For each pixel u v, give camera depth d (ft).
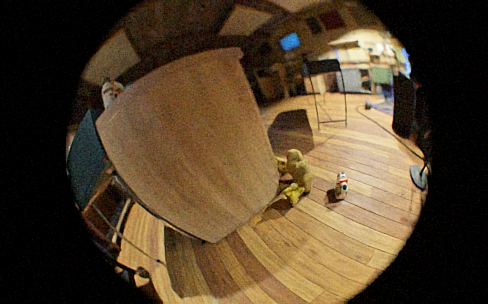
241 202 1.418
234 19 3.827
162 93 0.632
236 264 0.887
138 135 0.575
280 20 5.509
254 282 0.558
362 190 1.011
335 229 0.840
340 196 1.123
